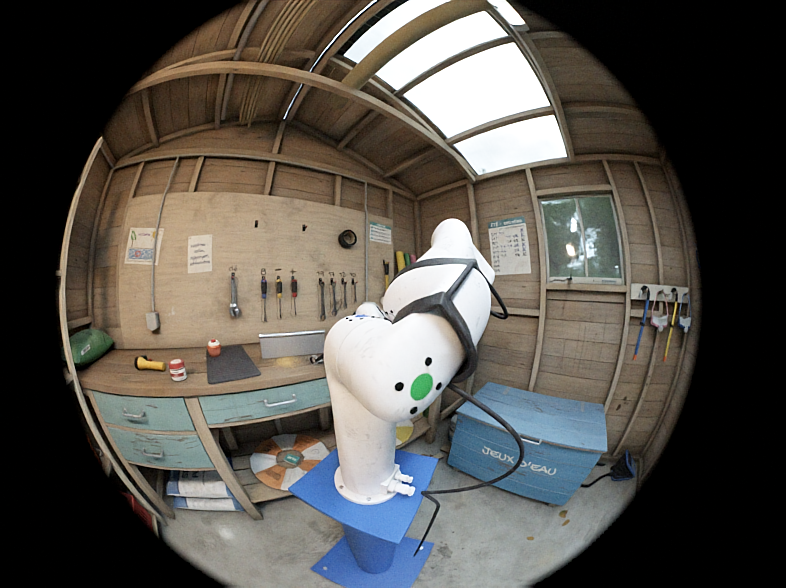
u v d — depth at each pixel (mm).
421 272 246
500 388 1112
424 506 681
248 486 559
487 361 1363
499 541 299
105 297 344
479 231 1383
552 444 507
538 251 1035
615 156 349
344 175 1302
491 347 1341
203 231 777
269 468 726
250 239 959
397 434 1142
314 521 552
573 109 326
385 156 1372
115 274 407
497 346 1302
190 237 729
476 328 198
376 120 1016
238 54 198
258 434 1018
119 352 368
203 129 631
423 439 1310
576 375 798
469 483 793
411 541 442
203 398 437
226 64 211
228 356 724
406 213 1788
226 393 495
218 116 601
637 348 389
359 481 229
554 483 410
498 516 473
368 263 1468
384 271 1564
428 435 1257
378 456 229
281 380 610
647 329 364
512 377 1188
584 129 406
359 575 229
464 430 911
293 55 391
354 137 1205
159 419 300
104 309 336
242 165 902
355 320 242
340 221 1309
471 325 192
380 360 157
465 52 353
